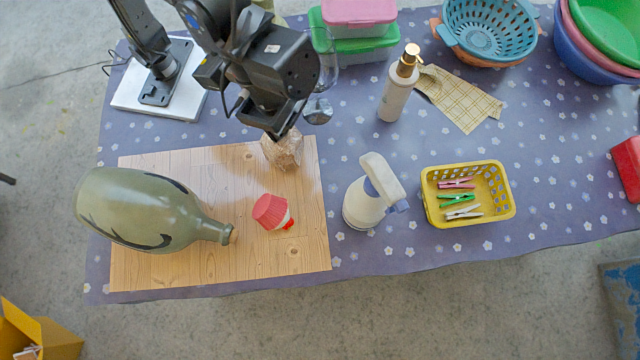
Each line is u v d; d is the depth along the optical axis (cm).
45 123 158.5
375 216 54.1
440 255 62.5
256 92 42.2
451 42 68.2
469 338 124.8
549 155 69.7
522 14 73.6
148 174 56.3
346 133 71.5
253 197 66.4
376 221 56.1
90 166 150.1
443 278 133.0
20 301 127.7
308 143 70.6
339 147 70.3
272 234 63.8
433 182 67.2
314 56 35.9
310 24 72.5
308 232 64.0
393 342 124.7
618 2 74.1
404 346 124.2
